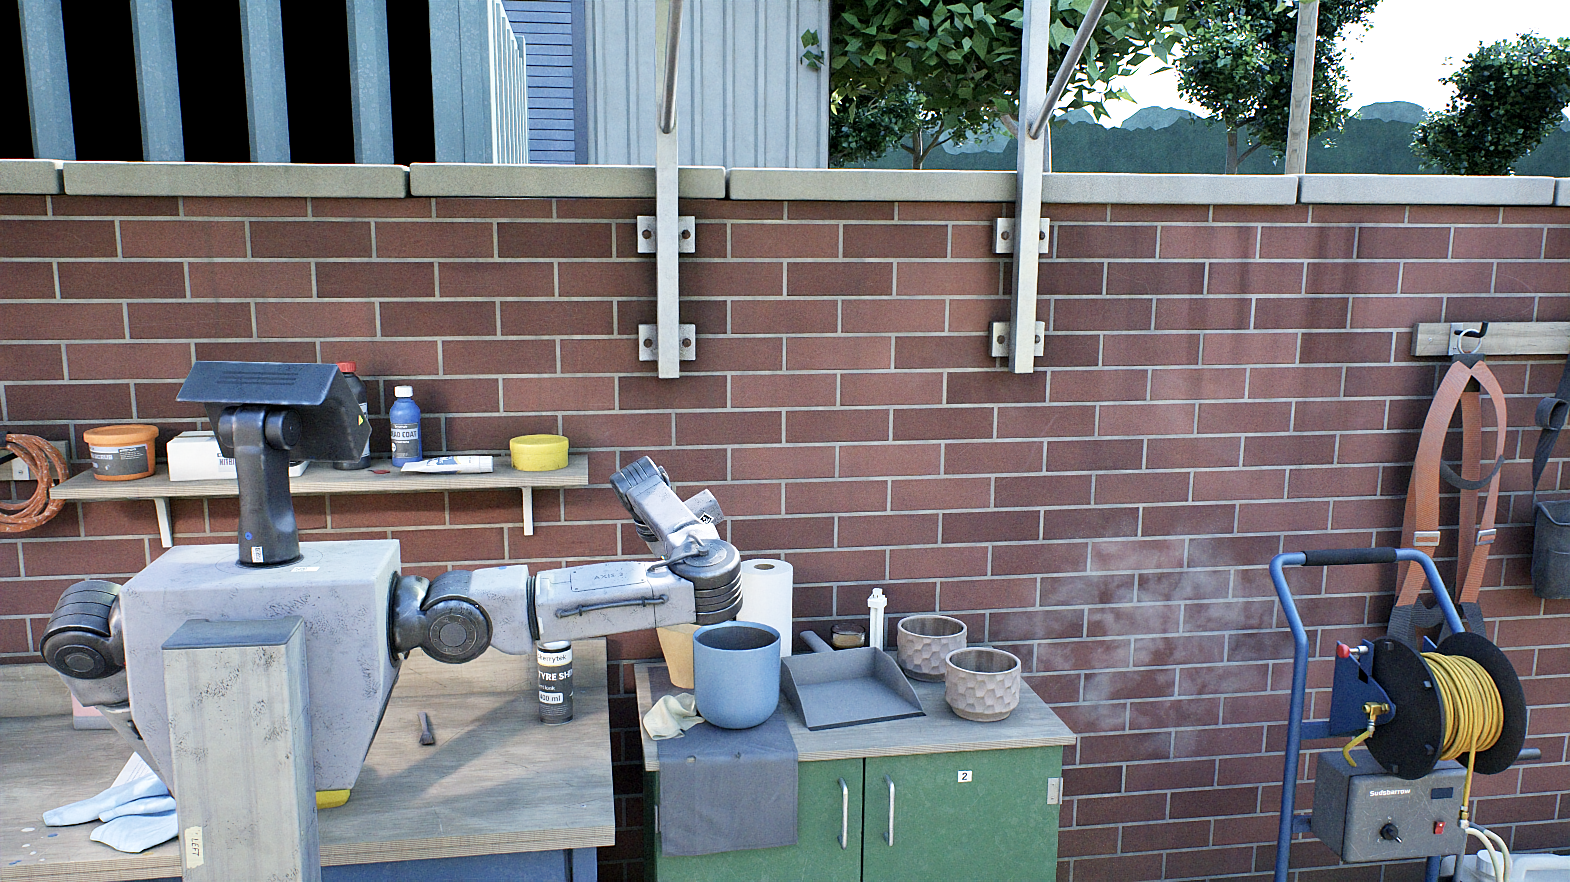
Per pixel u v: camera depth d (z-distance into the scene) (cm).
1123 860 279.5
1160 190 248.7
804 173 237.1
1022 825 221.4
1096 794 275.2
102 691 155.3
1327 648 277.4
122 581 234.0
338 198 227.2
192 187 220.7
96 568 232.8
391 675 155.9
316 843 147.5
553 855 197.9
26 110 323.2
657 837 210.9
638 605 159.4
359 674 147.6
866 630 259.3
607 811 197.4
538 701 241.7
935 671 240.4
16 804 198.5
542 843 192.0
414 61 335.7
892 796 211.8
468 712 236.1
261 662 135.2
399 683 242.9
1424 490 263.1
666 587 159.1
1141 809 277.7
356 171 224.5
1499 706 217.6
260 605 144.4
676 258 232.1
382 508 239.0
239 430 147.4
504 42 404.3
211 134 331.2
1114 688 271.0
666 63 211.2
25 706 232.6
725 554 163.3
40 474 220.6
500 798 201.6
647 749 211.1
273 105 329.1
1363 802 230.2
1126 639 269.2
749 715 215.6
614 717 254.3
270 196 223.5
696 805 208.4
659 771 206.8
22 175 216.1
